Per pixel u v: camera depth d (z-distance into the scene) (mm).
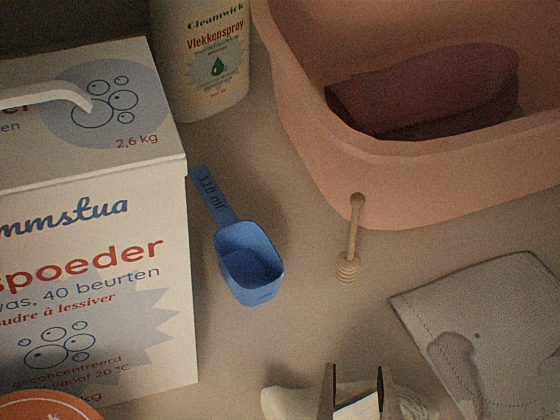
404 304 769
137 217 546
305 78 754
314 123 734
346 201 800
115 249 563
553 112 738
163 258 585
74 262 560
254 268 795
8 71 551
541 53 975
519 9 976
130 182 515
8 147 512
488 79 858
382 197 773
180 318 645
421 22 968
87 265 566
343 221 833
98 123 526
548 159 807
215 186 809
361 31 944
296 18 889
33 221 520
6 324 587
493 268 796
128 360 667
